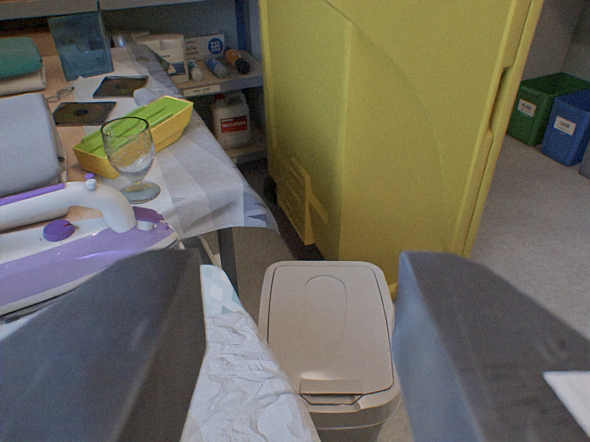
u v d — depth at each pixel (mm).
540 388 62
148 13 2291
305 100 1611
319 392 875
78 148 970
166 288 82
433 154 1503
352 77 1235
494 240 2157
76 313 76
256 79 2271
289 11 1555
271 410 515
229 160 1039
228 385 541
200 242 1524
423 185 1568
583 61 2822
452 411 63
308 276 1115
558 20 2704
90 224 688
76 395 60
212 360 568
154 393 67
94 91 1340
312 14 1393
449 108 1395
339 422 886
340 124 1342
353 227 1558
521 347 69
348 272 1129
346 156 1377
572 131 2566
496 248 2113
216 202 943
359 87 1260
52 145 841
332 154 1502
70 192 634
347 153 1372
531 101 2741
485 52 1327
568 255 2078
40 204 623
